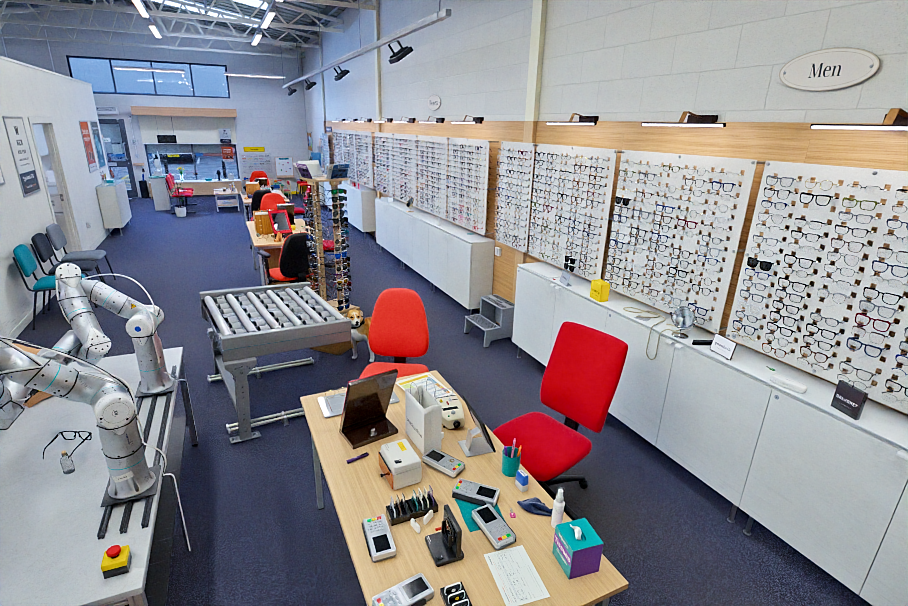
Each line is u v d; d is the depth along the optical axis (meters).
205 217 11.272
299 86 14.798
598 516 2.831
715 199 2.795
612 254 3.603
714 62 2.838
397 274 7.321
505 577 1.596
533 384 4.276
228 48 13.725
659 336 3.043
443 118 6.189
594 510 2.875
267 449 3.341
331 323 3.554
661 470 3.228
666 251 3.155
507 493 1.966
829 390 2.393
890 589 2.072
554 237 4.215
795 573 2.485
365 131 8.993
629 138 3.471
